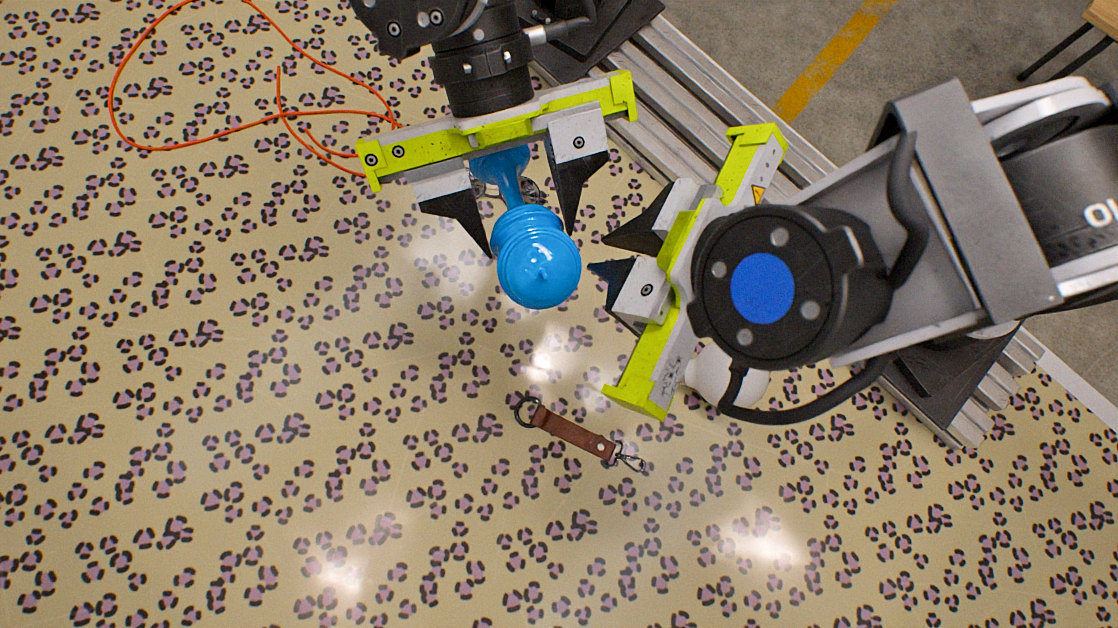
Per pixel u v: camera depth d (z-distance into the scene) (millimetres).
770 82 1870
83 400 604
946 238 210
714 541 629
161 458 597
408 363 648
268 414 619
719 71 750
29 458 584
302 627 568
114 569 566
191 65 721
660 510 633
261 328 643
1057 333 1726
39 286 631
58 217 653
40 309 624
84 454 590
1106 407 724
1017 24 2046
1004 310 183
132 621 555
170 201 671
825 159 782
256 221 675
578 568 608
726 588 618
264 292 654
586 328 680
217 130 701
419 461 621
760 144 347
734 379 291
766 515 643
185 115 702
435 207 395
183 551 576
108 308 632
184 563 573
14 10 717
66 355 614
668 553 621
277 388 627
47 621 548
